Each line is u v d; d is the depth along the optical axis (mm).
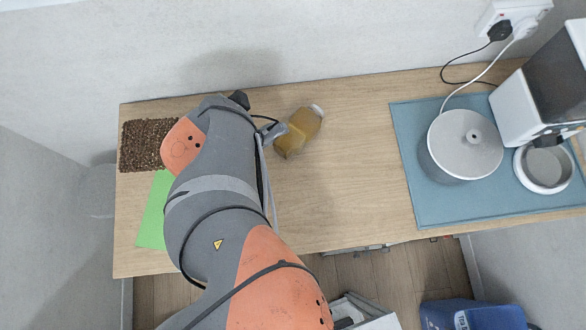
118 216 841
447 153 770
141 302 1583
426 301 1573
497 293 1394
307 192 855
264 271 281
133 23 665
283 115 922
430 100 929
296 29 747
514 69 960
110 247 1470
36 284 1026
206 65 830
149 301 1584
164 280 1613
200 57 797
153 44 732
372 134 902
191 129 529
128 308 1536
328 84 950
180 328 267
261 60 840
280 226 830
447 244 1651
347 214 837
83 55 734
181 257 361
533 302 1175
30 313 987
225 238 327
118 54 747
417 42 849
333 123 913
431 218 830
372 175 867
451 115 797
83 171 1343
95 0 599
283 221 834
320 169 874
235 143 478
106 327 1360
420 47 872
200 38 734
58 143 1132
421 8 731
